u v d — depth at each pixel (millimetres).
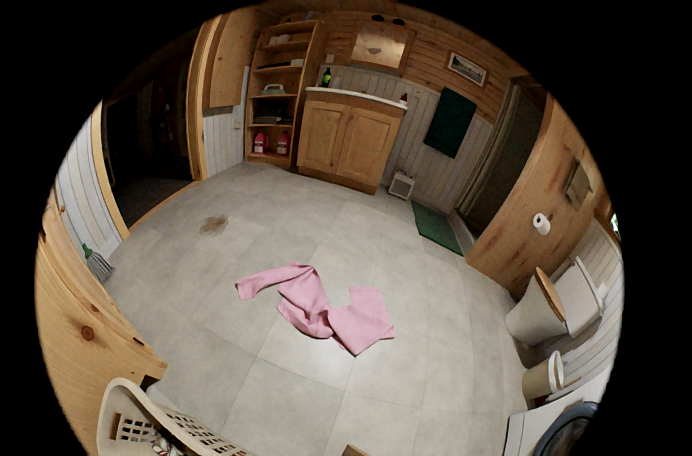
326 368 548
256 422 401
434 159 1293
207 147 1039
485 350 682
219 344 517
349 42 495
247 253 776
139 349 287
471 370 606
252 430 383
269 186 1225
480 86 415
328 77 704
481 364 629
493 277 1080
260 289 663
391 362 593
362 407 485
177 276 626
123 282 517
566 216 374
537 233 640
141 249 658
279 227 925
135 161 1796
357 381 536
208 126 888
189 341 491
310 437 405
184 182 1189
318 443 396
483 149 947
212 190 1108
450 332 715
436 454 377
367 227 1076
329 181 1454
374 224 1117
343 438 415
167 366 413
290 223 962
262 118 1235
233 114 1026
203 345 499
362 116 894
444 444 401
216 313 579
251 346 542
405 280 857
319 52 611
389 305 745
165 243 719
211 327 544
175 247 717
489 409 483
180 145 1715
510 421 403
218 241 791
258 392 459
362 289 767
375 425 450
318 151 1205
